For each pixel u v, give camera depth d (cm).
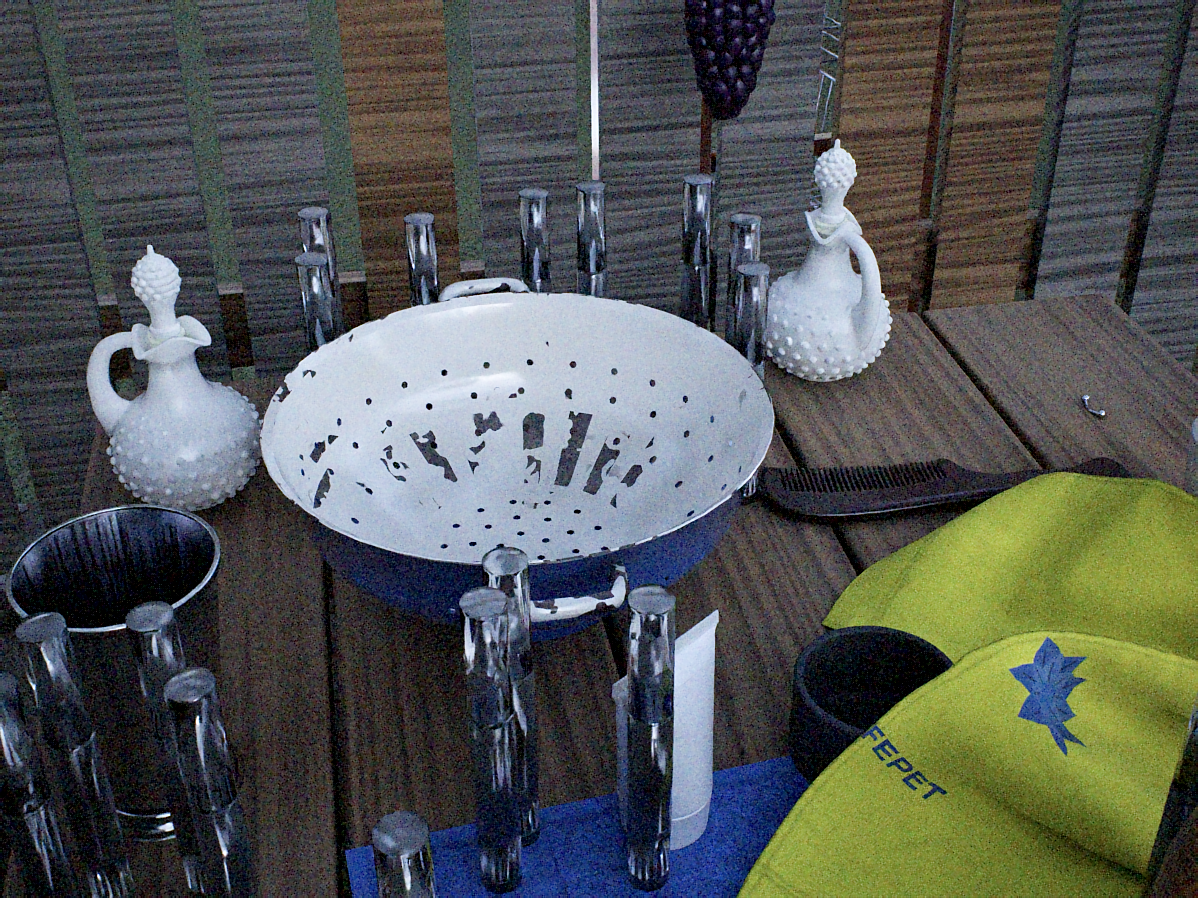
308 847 57.8
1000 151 141.7
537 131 132.3
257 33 123.3
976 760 54.9
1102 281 151.9
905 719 55.7
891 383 87.7
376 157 130.9
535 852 56.9
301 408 70.4
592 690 65.2
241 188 130.2
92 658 52.6
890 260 146.0
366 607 70.5
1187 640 65.3
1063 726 56.0
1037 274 150.0
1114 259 150.7
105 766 56.8
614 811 58.6
